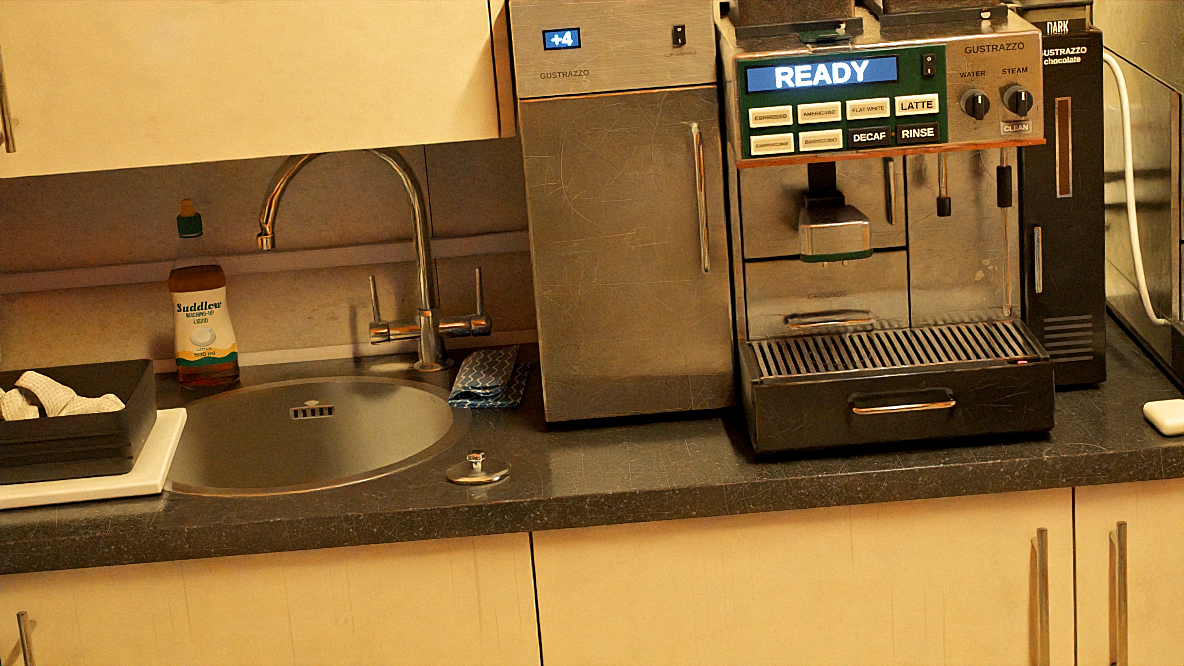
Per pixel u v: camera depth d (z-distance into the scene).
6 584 2.436
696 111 2.497
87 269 2.922
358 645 2.469
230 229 2.929
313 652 2.470
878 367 2.447
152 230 2.926
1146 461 2.414
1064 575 2.470
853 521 2.445
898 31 2.403
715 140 2.507
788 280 2.561
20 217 2.916
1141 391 2.592
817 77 2.348
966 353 2.483
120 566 2.434
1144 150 2.645
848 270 2.560
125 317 2.959
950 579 2.468
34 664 2.423
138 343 2.969
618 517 2.414
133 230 2.926
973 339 2.519
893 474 2.409
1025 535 2.455
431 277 2.861
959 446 2.461
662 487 2.409
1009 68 2.357
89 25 2.526
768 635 2.480
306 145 2.572
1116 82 2.751
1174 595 2.481
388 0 2.527
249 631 2.460
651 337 2.570
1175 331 2.574
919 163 2.527
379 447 2.864
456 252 2.930
